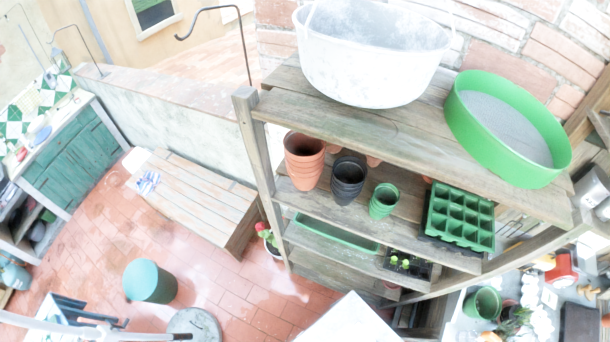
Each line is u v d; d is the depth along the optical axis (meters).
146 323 1.342
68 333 0.421
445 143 0.381
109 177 2.179
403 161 0.359
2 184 1.011
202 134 1.436
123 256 1.655
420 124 0.410
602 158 0.392
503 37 0.411
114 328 0.655
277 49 0.745
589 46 0.282
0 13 0.716
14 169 1.173
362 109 0.433
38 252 1.458
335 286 1.494
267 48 0.757
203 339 1.273
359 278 1.193
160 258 1.682
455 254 0.571
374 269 0.881
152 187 1.560
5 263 1.051
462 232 0.510
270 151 1.247
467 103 0.455
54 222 1.697
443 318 0.774
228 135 1.307
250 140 0.498
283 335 1.387
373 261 0.902
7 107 1.125
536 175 0.287
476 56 0.485
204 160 1.749
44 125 1.529
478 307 0.736
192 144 1.623
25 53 1.151
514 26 0.378
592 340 0.443
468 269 0.540
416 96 0.383
